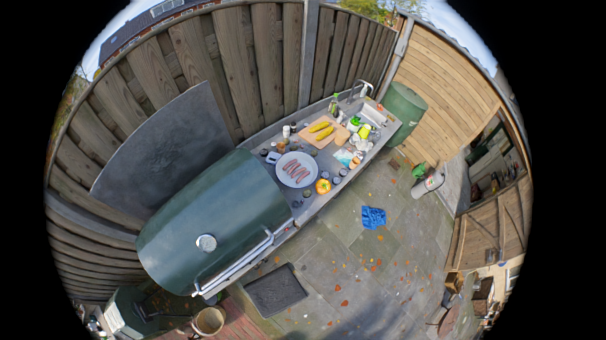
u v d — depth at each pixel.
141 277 1.024
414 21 0.461
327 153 0.998
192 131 0.585
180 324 1.098
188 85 0.472
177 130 0.519
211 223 0.509
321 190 0.810
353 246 1.605
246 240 0.592
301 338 1.157
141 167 0.474
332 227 1.701
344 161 0.971
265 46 0.522
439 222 1.668
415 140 1.818
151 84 0.318
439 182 1.316
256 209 0.573
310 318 1.271
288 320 1.260
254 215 0.574
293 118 1.049
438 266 1.375
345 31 0.648
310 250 1.598
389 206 1.802
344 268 1.505
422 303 1.173
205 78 0.484
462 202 1.799
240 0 0.231
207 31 0.314
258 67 0.612
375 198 1.850
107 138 0.277
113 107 0.231
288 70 0.741
